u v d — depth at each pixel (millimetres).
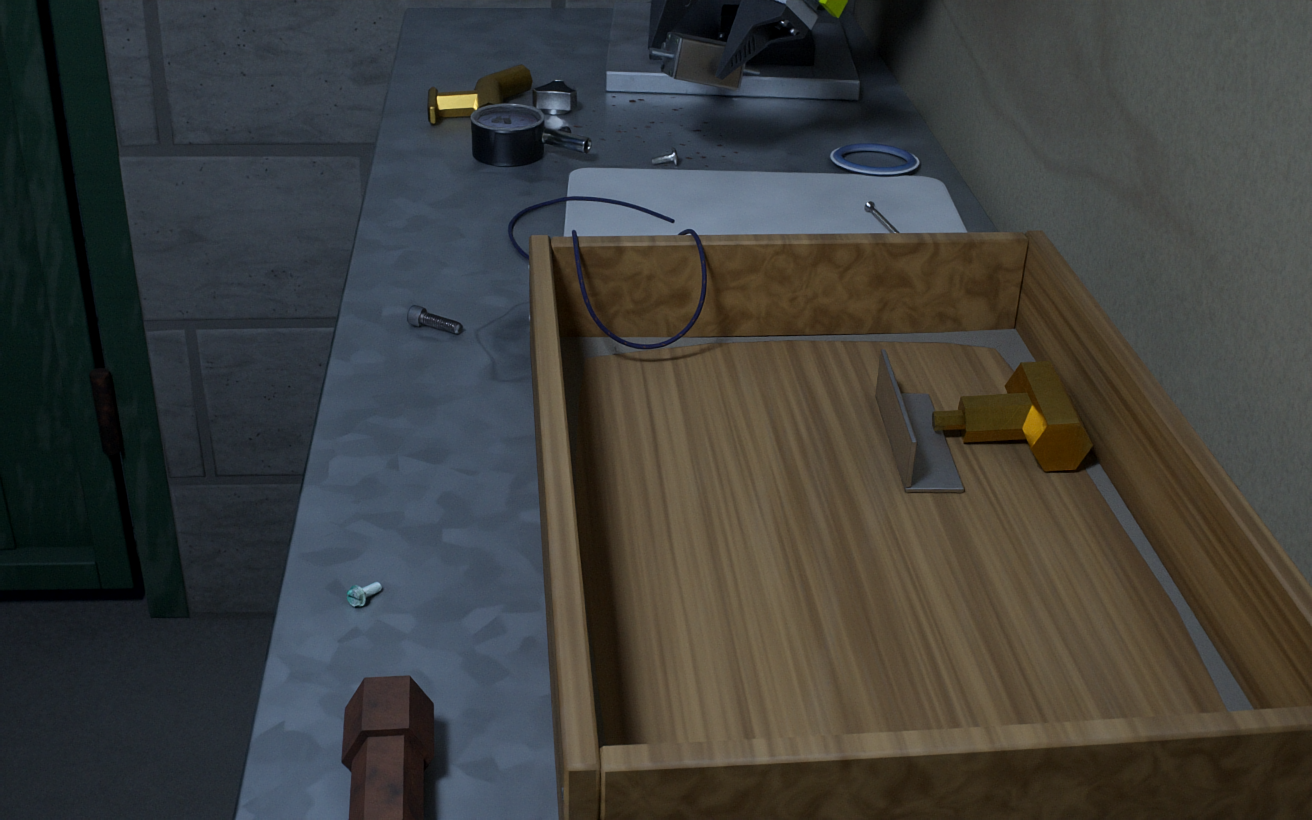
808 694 620
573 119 1217
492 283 956
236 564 1799
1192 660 645
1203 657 646
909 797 515
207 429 1704
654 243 851
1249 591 619
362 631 657
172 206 1565
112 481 1729
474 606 675
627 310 869
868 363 865
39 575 1786
